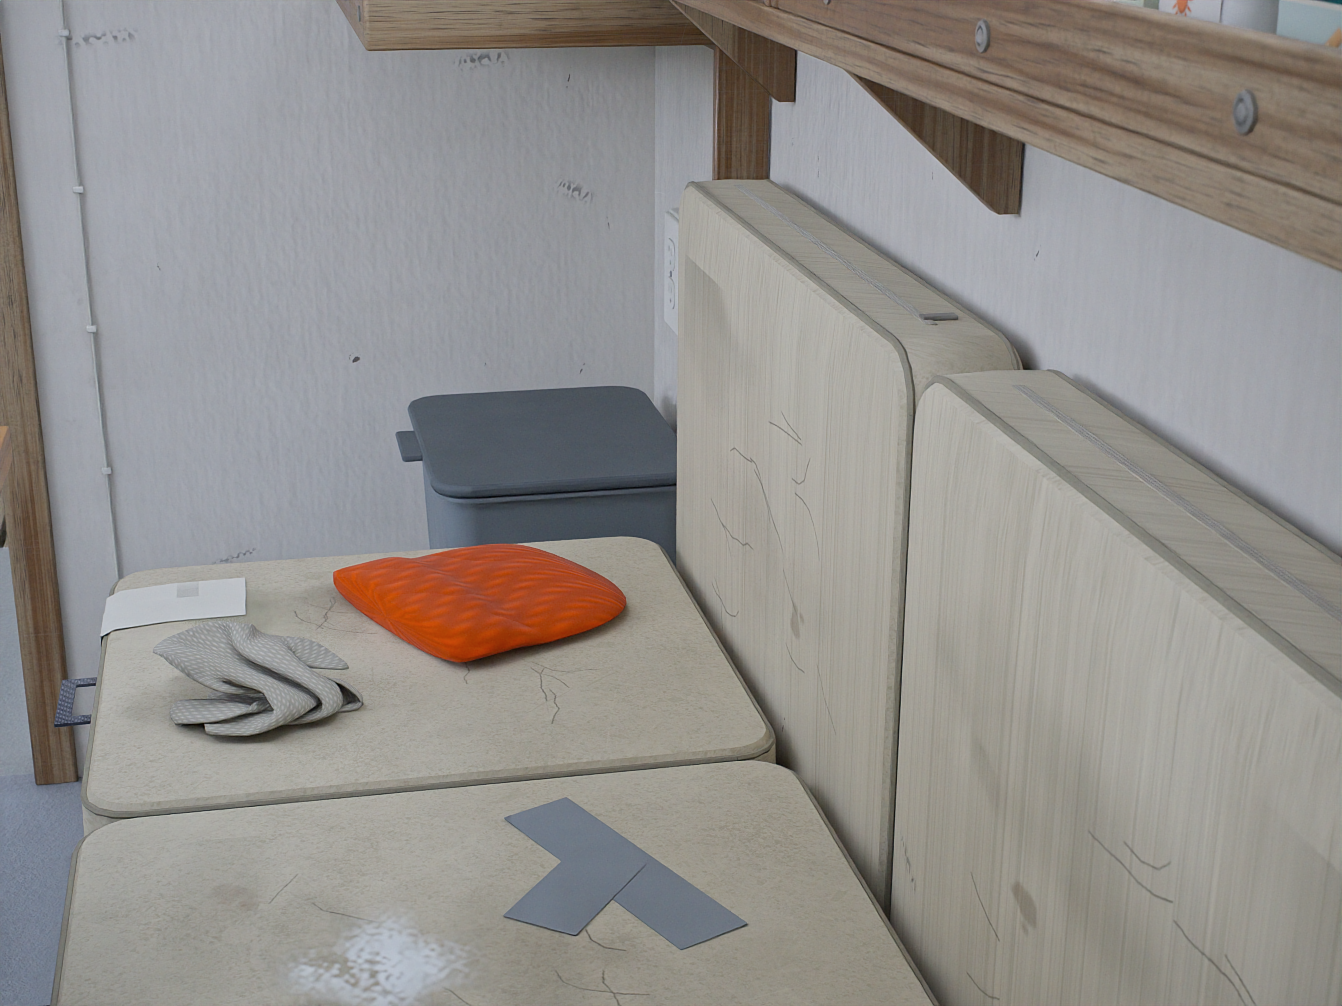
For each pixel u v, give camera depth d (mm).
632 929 1121
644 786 1292
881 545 1166
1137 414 1019
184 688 1429
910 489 1133
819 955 1099
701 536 1635
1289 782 707
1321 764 687
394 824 1238
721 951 1101
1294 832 704
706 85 1912
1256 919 735
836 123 1502
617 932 1118
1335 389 830
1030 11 743
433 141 2116
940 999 1105
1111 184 1031
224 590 1606
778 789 1292
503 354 2210
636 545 1724
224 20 2030
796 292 1315
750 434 1448
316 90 2073
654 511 1910
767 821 1247
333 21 2054
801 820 1253
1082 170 1066
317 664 1417
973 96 807
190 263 2103
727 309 1496
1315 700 692
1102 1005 881
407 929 1120
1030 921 960
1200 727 771
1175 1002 807
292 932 1116
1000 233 1188
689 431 1657
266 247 2115
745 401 1456
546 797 1276
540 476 1879
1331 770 681
